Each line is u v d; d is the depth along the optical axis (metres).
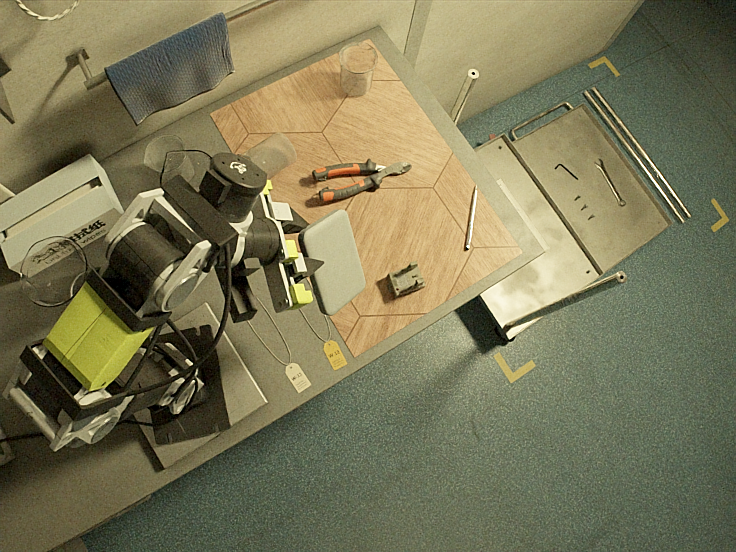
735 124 2.042
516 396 1.671
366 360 0.877
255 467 1.556
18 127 0.740
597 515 1.584
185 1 0.725
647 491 1.614
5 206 0.829
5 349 0.833
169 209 0.442
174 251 0.435
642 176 1.928
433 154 0.987
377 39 1.052
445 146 0.994
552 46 1.717
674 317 1.784
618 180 1.910
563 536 1.560
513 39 1.495
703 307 1.803
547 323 1.744
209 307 0.870
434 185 0.970
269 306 0.889
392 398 1.643
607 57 2.070
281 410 0.845
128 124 0.899
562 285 1.655
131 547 1.460
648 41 2.119
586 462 1.628
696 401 1.707
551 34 1.614
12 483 0.775
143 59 0.690
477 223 0.956
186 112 0.969
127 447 0.810
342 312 0.895
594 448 1.642
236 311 0.579
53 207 0.856
